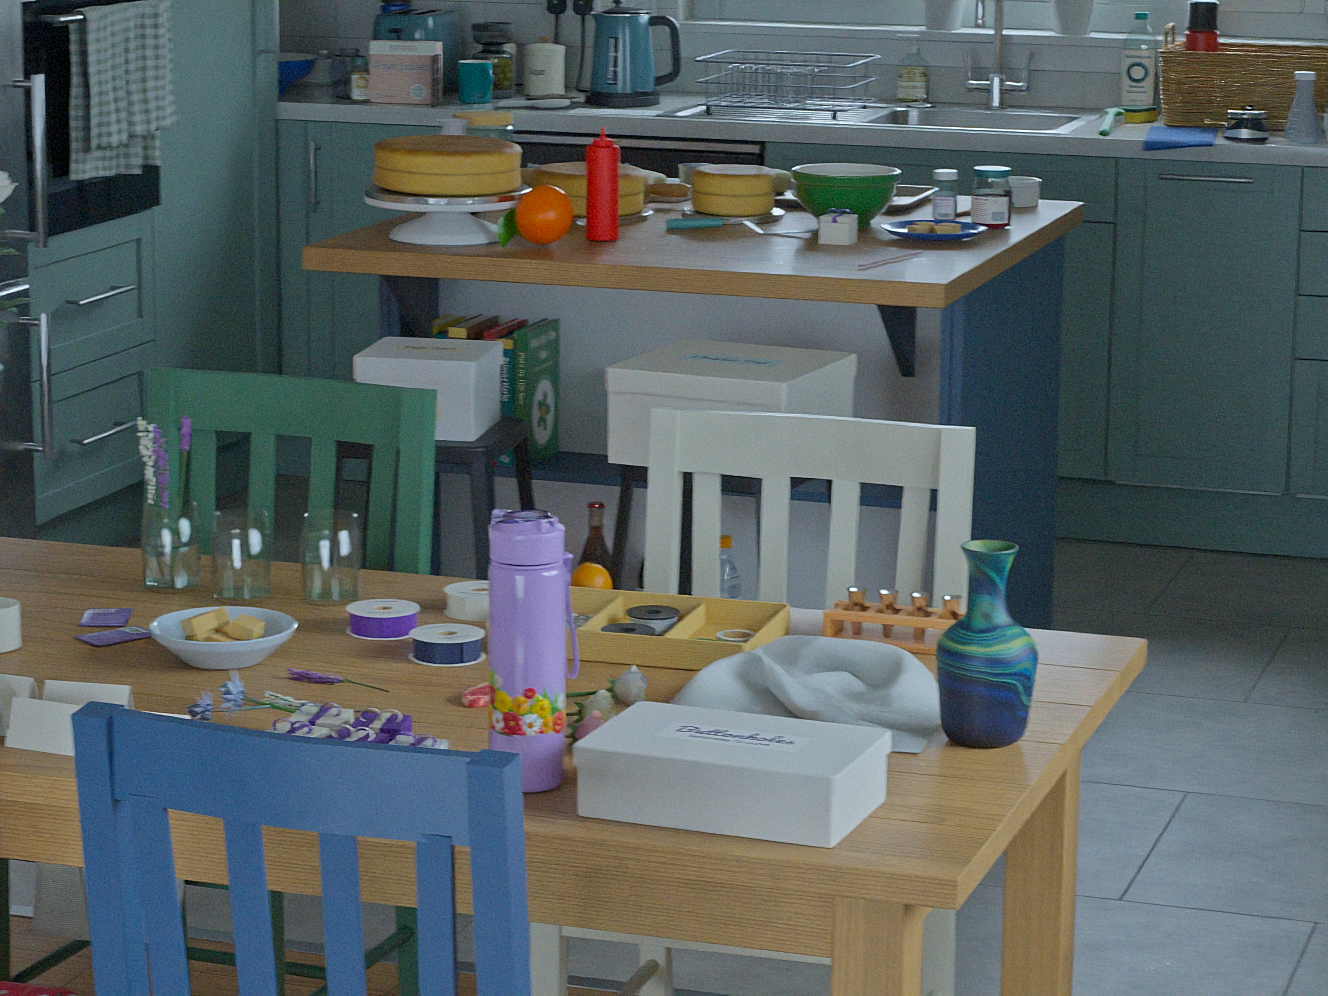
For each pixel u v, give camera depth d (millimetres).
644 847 3144
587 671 3727
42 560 4211
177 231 7630
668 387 5236
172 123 7351
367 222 8083
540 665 3261
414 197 5704
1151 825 5676
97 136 7051
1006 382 6020
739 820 3160
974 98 8159
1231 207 7429
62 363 7151
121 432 7446
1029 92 8114
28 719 3425
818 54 8070
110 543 7537
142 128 7224
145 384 7520
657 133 7782
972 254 5719
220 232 7838
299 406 4505
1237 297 7464
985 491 5926
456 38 8347
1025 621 6329
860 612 3837
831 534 4281
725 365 5301
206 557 4234
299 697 3615
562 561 3271
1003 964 3891
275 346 8151
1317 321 7411
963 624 3445
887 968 3145
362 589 4080
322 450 4502
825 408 5326
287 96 8190
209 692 3631
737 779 3148
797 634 3891
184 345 7706
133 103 7163
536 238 5721
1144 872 5437
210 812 2909
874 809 3247
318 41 8667
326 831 2867
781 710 3546
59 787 3330
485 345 5577
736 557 6082
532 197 5711
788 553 6049
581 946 5079
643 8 8367
